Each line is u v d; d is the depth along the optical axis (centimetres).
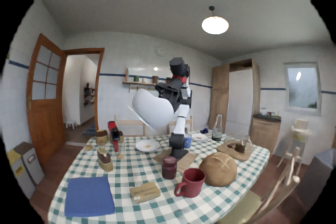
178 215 17.2
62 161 73.0
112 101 169.6
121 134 64.7
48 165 44.0
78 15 64.9
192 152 60.6
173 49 214.8
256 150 52.7
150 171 39.5
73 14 55.6
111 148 53.7
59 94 110.1
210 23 100.9
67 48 104.6
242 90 172.0
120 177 31.3
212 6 86.6
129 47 171.6
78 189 15.3
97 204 13.9
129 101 184.7
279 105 130.3
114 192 22.4
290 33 50.7
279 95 129.9
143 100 21.4
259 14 63.7
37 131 42.6
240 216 21.5
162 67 207.9
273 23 61.8
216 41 184.4
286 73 109.3
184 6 97.6
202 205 20.7
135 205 19.4
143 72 191.3
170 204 21.9
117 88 171.8
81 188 16.6
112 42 153.7
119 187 25.6
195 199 23.9
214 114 255.5
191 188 24.3
